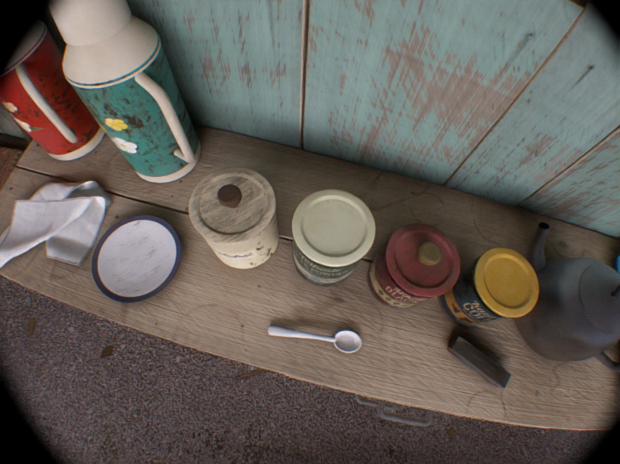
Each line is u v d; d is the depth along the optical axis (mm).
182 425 998
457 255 409
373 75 414
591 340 384
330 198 413
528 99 378
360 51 386
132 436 964
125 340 1089
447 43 345
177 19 395
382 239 535
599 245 571
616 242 579
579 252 560
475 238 552
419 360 461
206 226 384
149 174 514
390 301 460
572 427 431
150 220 496
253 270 494
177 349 1096
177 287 473
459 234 552
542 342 440
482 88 386
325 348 457
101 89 338
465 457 1025
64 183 510
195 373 1070
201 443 982
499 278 398
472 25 317
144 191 532
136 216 495
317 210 405
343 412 1063
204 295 472
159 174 515
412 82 408
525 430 1072
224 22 388
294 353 451
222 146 583
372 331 473
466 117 436
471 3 296
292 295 484
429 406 436
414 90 419
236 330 456
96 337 1079
